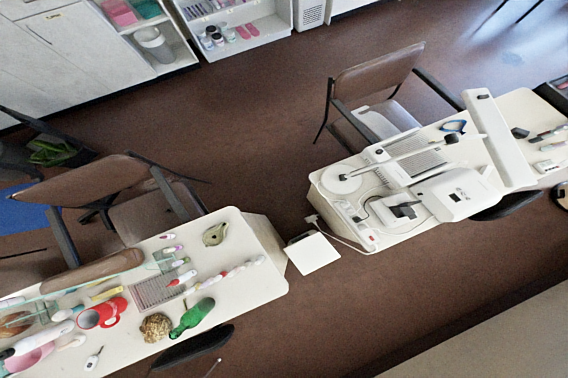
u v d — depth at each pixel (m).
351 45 1.896
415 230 0.711
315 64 1.849
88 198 0.901
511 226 1.426
